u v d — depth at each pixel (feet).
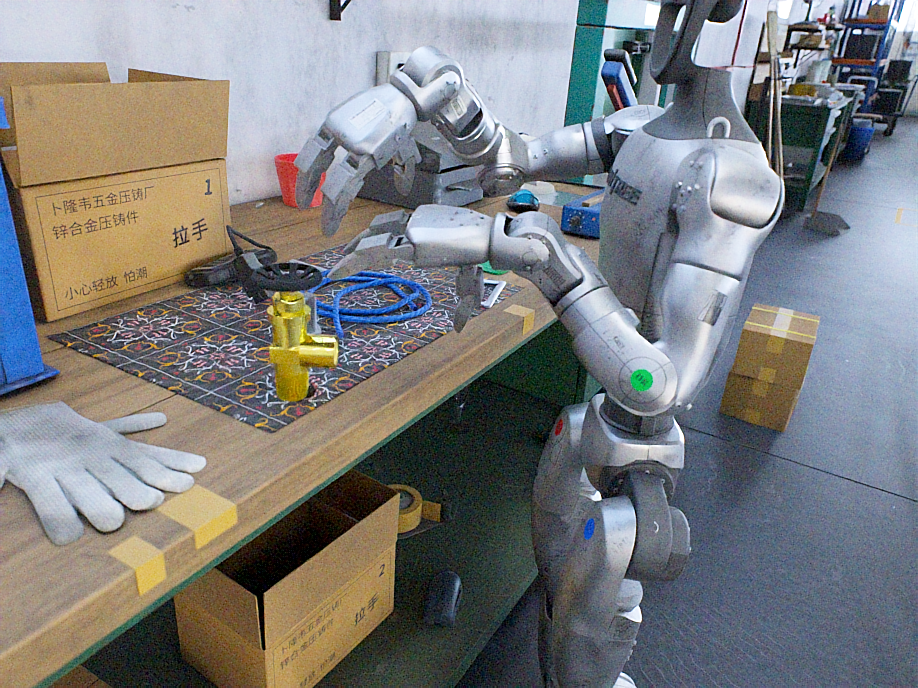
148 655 3.961
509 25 7.249
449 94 2.462
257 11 4.539
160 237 3.193
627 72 4.314
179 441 2.126
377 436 2.399
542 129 8.562
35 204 2.676
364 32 5.434
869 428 8.191
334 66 5.254
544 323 3.464
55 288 2.827
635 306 2.498
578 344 2.227
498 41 7.148
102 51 3.768
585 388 4.702
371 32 5.502
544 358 4.781
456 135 2.735
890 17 28.907
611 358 2.160
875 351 10.294
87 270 2.926
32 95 2.509
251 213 4.561
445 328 3.026
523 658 4.893
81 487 1.843
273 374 2.542
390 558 4.130
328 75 5.225
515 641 5.022
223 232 3.508
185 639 3.851
